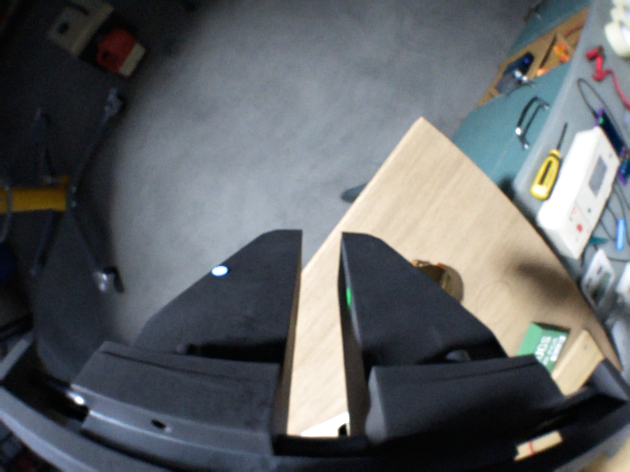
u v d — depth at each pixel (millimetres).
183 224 1113
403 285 77
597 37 314
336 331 286
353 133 1071
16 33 857
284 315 63
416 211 269
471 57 1017
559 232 313
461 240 274
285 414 53
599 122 337
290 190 1101
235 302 66
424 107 1056
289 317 62
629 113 324
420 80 1038
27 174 1049
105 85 1004
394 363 51
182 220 1110
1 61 885
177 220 1110
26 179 1053
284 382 51
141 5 938
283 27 996
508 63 935
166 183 1086
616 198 369
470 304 285
